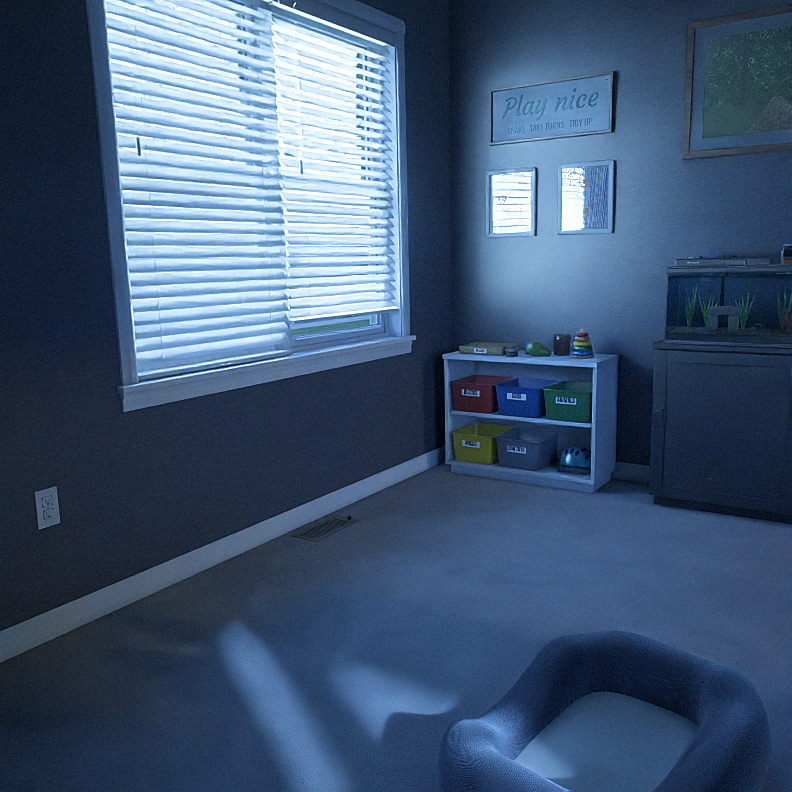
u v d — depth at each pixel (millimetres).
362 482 3686
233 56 2859
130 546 2613
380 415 3784
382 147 3663
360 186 3637
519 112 3879
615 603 2533
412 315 3951
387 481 3861
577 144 3762
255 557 2993
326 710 1971
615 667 1896
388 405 3835
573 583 2692
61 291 2329
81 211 2362
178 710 1989
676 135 3516
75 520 2431
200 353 2829
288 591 2680
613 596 2584
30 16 2188
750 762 1496
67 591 2429
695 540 3066
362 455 3685
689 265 3348
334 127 3364
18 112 2179
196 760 1789
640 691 1869
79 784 1719
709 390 3265
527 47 3817
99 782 1724
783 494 3173
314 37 3197
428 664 2180
